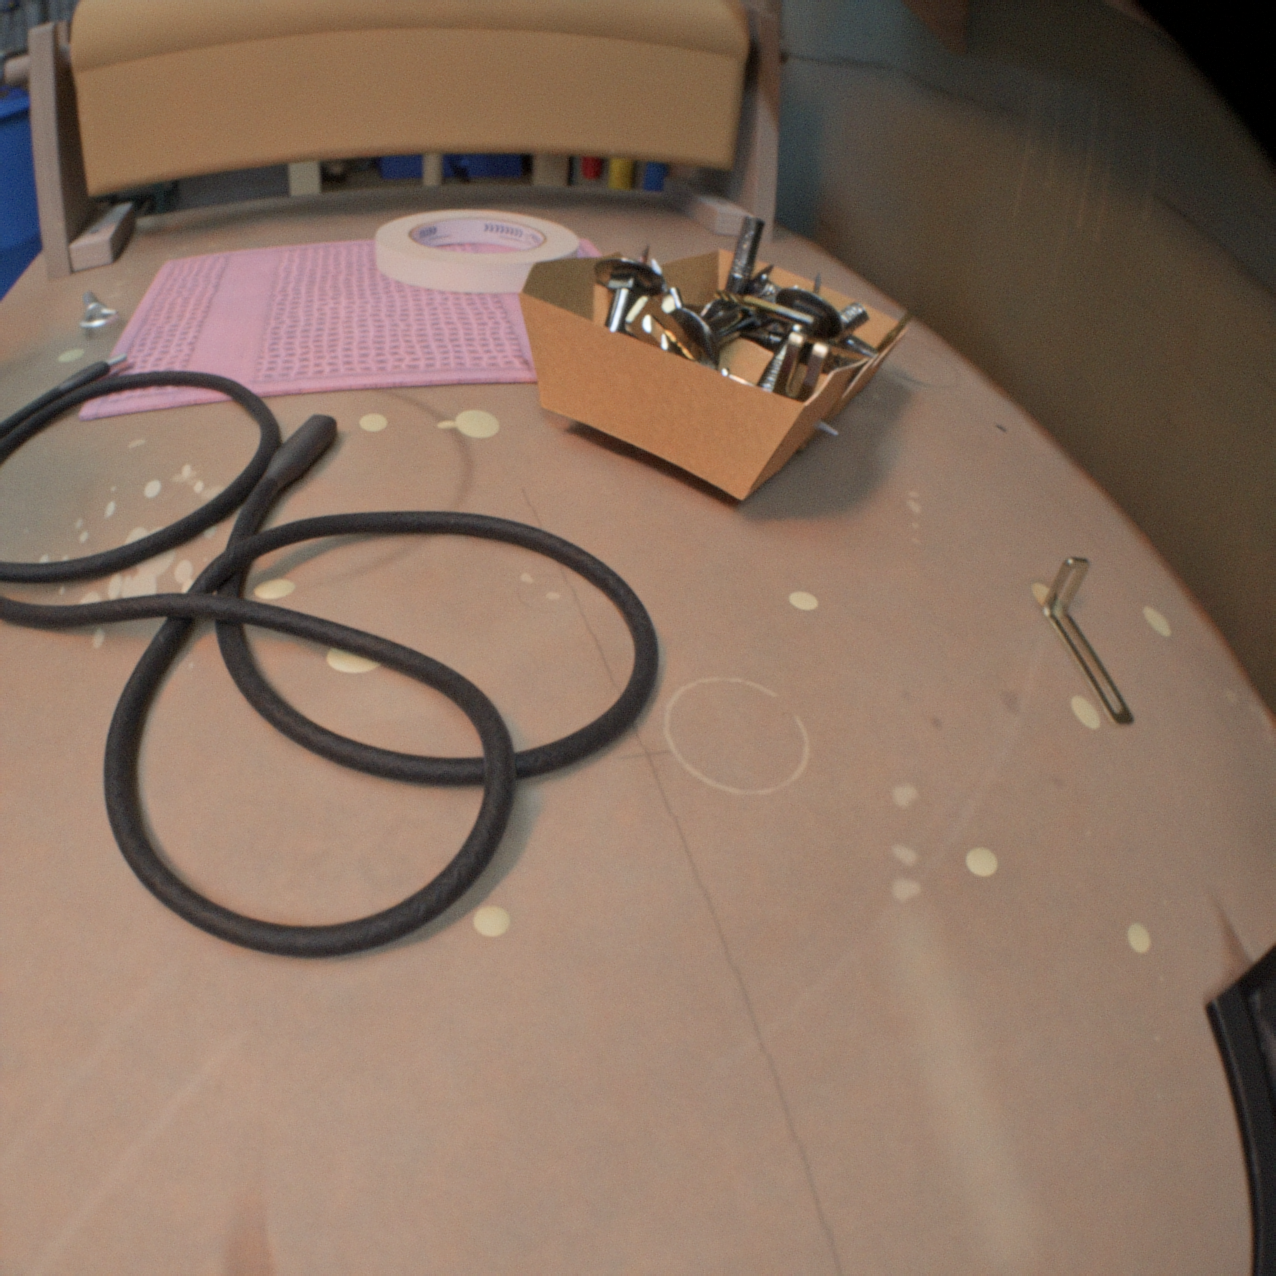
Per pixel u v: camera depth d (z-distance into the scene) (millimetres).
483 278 418
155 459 320
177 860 203
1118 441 351
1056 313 369
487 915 194
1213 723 237
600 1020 178
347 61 423
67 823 209
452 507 295
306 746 220
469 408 343
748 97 481
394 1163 158
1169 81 157
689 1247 144
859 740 230
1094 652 255
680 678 244
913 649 255
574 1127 163
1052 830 208
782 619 262
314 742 218
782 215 648
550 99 463
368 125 465
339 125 461
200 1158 156
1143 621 275
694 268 386
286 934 182
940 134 403
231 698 237
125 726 220
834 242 584
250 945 183
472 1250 146
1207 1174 128
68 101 431
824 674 246
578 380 296
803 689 242
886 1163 152
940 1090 162
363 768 216
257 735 229
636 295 308
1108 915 188
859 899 196
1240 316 216
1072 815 211
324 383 352
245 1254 143
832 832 209
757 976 184
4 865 200
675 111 474
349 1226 149
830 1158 155
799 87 540
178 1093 165
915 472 330
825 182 565
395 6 393
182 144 449
